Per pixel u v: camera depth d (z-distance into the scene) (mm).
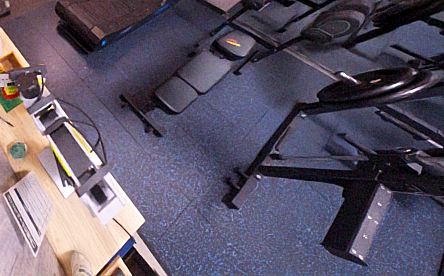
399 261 1049
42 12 2234
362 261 629
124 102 1590
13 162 718
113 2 1922
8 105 843
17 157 662
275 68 1765
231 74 1733
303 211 1175
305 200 1206
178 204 1200
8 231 389
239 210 1181
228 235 1116
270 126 1468
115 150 1381
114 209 279
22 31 2063
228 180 1227
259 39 1601
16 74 406
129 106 1556
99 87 1671
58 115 377
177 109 1075
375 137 1415
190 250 1081
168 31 2043
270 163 1261
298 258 1059
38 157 716
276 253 1071
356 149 1370
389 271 1028
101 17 1711
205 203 1202
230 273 1029
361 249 659
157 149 1382
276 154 1253
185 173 1296
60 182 670
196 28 2064
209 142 1406
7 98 813
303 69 1756
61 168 686
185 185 1257
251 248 1084
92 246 585
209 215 1168
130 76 1731
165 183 1264
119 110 1551
